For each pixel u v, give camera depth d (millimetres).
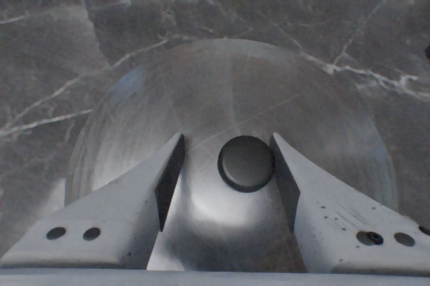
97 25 198
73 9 202
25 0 201
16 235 147
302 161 106
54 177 159
